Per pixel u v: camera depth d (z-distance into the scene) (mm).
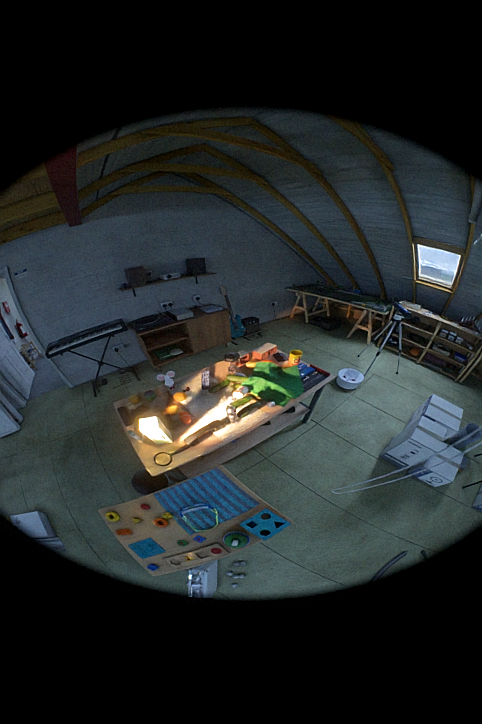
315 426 1593
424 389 1862
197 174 1158
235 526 527
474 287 1233
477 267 915
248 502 663
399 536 419
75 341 1529
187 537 441
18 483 569
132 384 2132
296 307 3603
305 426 1602
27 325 1290
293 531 698
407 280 2187
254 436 1266
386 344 2762
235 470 1227
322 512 826
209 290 2588
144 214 1416
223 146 606
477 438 860
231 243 2300
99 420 1592
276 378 1192
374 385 2026
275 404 1016
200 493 706
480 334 1498
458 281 1304
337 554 424
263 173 1016
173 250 1934
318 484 1065
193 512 593
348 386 1975
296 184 1097
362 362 2450
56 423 1444
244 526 472
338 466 1192
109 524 413
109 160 307
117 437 1435
